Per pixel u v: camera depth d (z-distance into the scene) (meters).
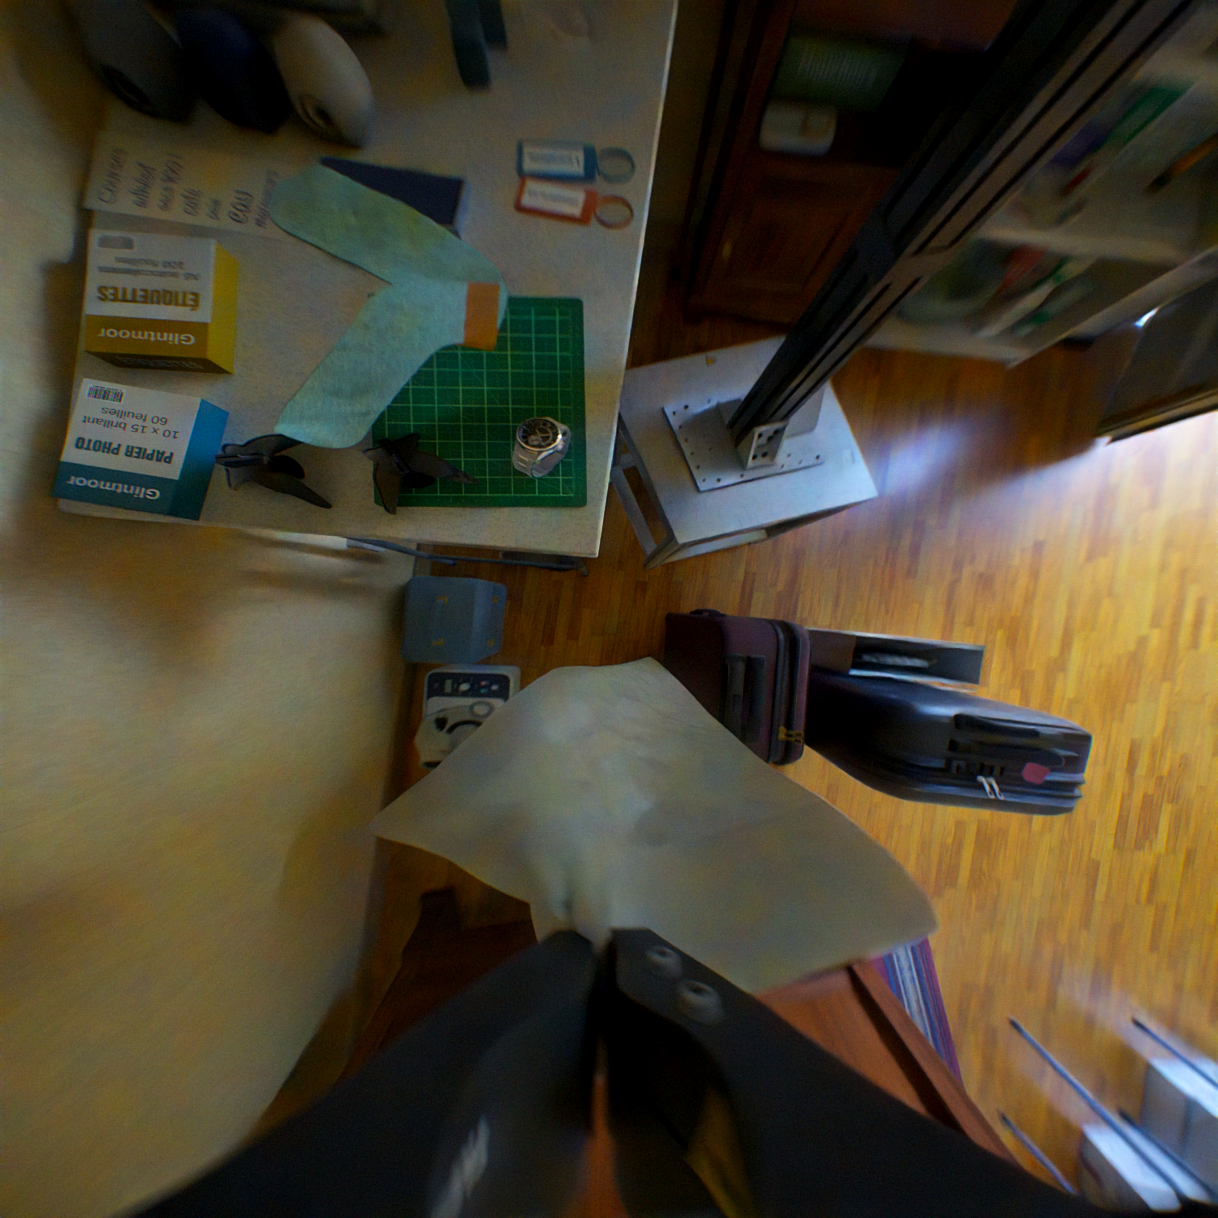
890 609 1.102
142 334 0.304
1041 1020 1.149
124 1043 0.455
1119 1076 1.164
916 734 0.538
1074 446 1.117
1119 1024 1.161
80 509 0.325
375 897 0.997
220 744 0.521
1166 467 1.131
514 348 0.335
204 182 0.323
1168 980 1.165
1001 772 0.528
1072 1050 1.156
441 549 1.043
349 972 0.943
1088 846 1.144
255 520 0.331
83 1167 0.431
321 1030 0.859
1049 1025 1.151
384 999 0.788
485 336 0.330
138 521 0.396
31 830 0.350
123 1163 0.474
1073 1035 1.155
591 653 1.067
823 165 0.662
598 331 0.341
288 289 0.329
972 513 1.107
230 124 0.324
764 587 1.085
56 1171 0.407
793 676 0.558
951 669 0.823
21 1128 0.373
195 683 0.476
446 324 0.328
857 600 1.097
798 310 0.974
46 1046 0.383
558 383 0.338
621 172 0.339
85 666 0.371
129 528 0.389
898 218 0.254
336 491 0.334
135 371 0.325
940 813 1.122
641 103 0.339
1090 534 1.124
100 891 0.409
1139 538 1.131
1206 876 1.163
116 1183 0.469
